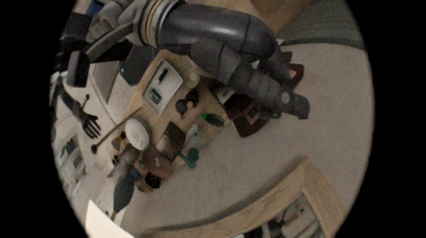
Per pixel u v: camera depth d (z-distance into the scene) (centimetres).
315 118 13.4
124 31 6.2
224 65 6.8
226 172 24.1
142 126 34.0
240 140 28.5
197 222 17.6
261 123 21.9
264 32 5.6
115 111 112.6
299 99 5.8
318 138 11.0
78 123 106.7
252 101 23.2
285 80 6.9
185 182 33.2
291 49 35.2
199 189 26.1
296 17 51.4
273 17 54.3
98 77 92.4
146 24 7.0
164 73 30.8
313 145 11.4
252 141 24.7
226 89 27.5
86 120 20.9
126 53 67.7
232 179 21.3
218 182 23.5
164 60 29.3
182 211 23.2
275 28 57.0
